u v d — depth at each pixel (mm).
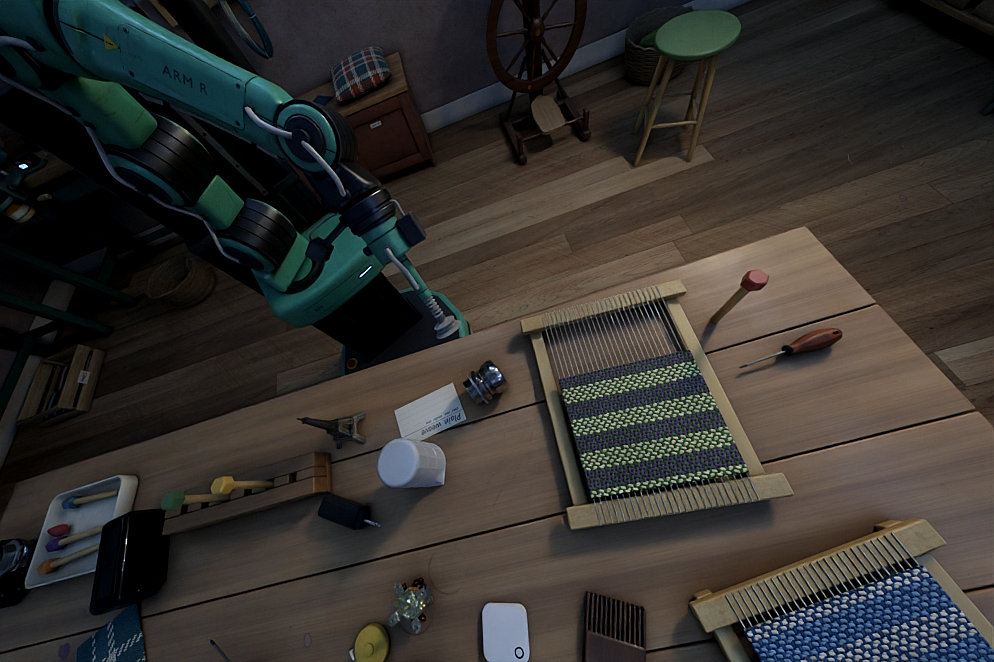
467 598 441
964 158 1238
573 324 527
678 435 428
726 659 361
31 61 302
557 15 1729
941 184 1221
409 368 603
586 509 423
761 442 431
